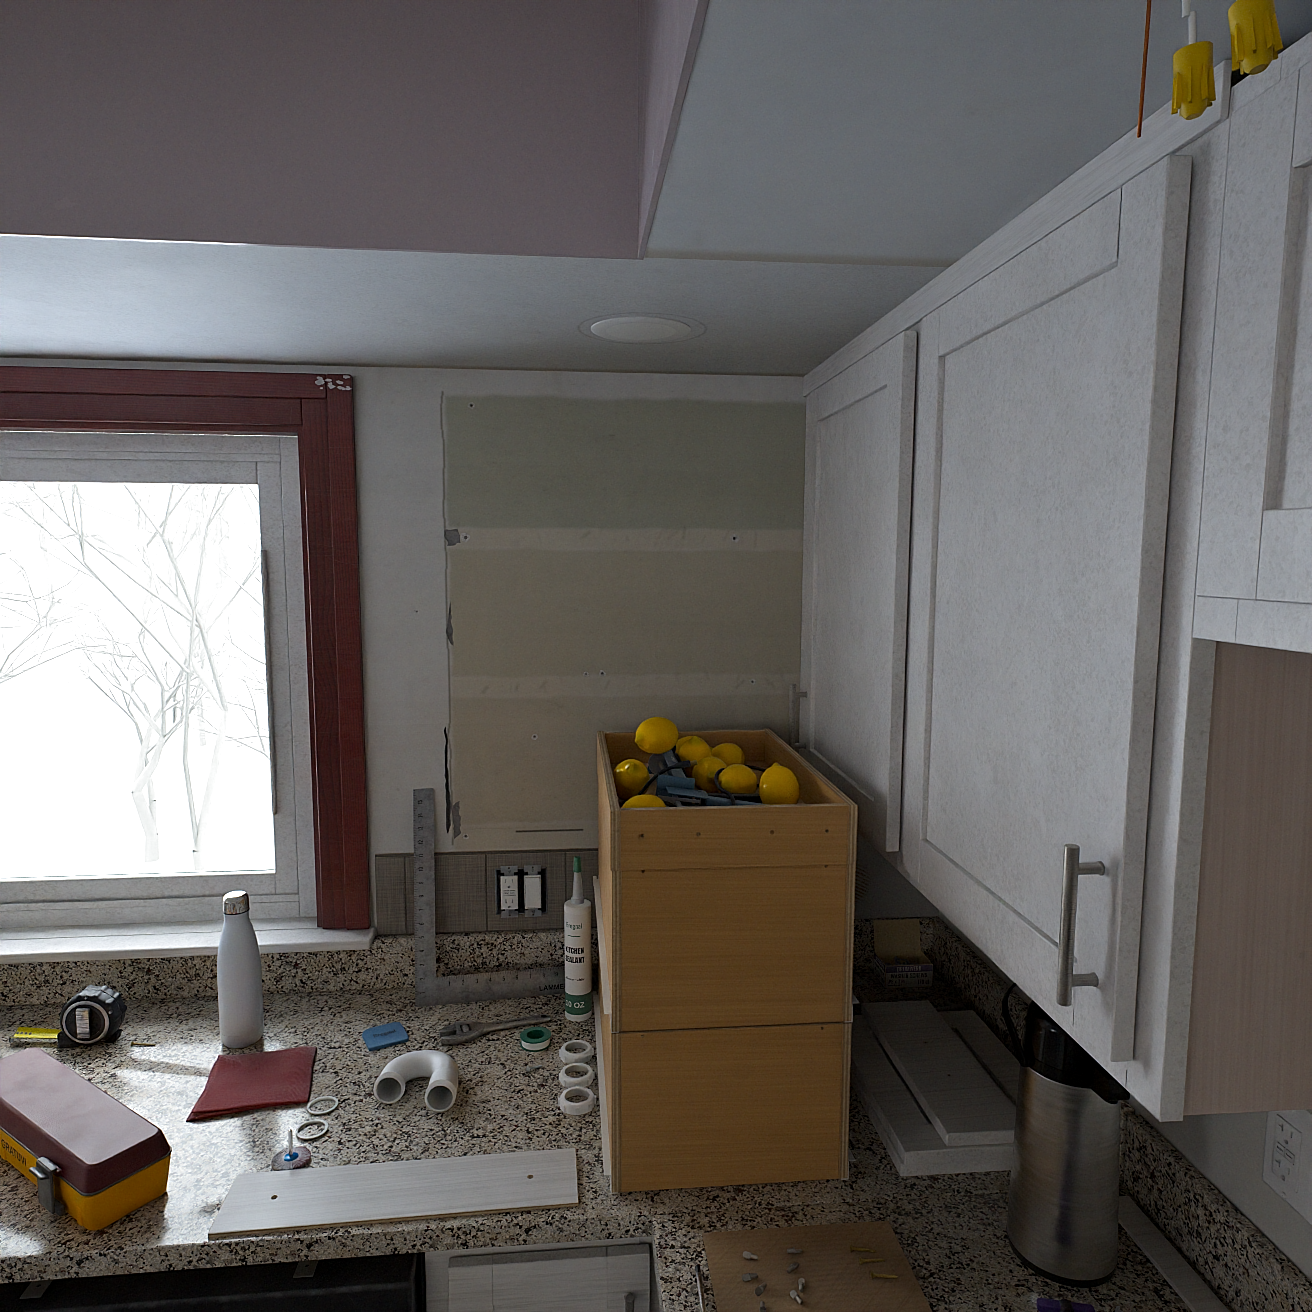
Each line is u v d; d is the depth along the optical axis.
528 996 1.777
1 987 1.737
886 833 1.277
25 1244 1.146
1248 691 0.699
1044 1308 1.025
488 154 1.034
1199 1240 1.105
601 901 1.581
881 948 1.878
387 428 1.708
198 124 1.003
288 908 1.847
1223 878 0.714
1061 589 0.835
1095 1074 1.041
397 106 1.020
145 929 1.792
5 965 1.733
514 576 1.761
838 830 1.202
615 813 1.171
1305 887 0.722
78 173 0.997
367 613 1.743
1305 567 0.550
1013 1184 1.135
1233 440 0.608
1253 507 0.591
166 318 1.352
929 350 1.113
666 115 0.752
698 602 1.800
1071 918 0.759
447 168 1.032
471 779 1.797
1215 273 0.656
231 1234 1.158
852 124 0.734
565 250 1.053
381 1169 1.272
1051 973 0.842
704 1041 1.222
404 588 1.744
